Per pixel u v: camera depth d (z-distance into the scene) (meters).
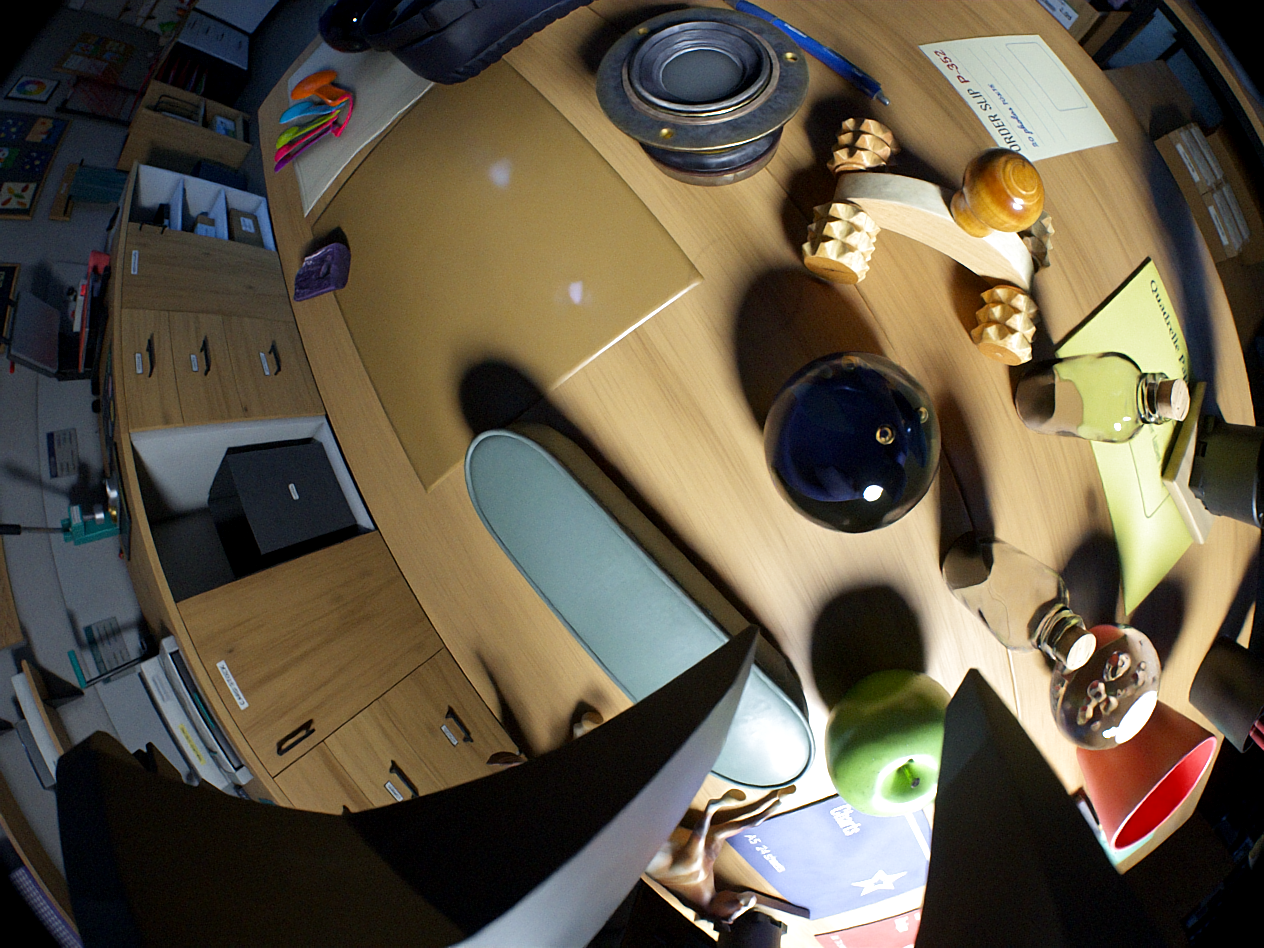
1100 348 0.134
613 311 0.212
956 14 0.111
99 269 0.630
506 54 0.200
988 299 0.145
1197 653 0.109
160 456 0.766
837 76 0.154
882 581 0.195
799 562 0.206
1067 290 0.138
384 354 0.258
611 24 0.180
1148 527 0.132
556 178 0.208
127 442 0.604
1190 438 0.103
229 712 0.610
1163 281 0.104
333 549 1.145
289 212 0.275
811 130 0.166
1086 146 0.106
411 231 0.239
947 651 0.188
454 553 0.264
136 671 0.663
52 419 0.566
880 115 0.153
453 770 1.070
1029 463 0.162
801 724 0.179
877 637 0.199
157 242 0.757
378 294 0.253
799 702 0.191
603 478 0.211
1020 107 0.118
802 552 0.205
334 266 0.243
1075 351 0.141
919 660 0.193
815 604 0.206
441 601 0.275
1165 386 0.064
